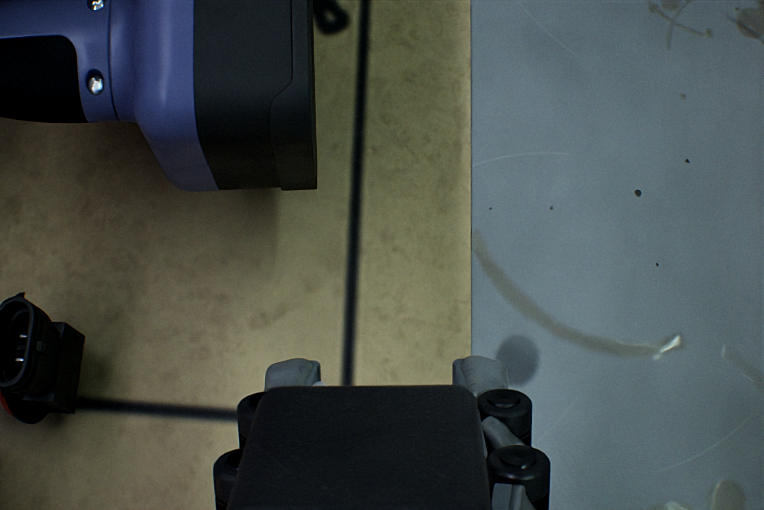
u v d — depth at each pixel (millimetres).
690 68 391
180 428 322
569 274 354
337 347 336
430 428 130
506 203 362
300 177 303
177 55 265
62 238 343
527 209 362
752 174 375
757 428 338
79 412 321
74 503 311
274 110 266
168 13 267
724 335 350
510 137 372
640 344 346
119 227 346
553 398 337
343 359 335
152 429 321
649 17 398
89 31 285
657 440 334
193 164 290
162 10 268
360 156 363
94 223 346
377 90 374
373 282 346
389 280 347
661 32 396
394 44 382
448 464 121
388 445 126
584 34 392
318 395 140
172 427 322
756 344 350
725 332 350
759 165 377
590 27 394
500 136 372
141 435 320
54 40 284
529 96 380
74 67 285
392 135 368
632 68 388
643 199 367
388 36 383
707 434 336
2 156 353
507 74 382
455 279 349
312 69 304
